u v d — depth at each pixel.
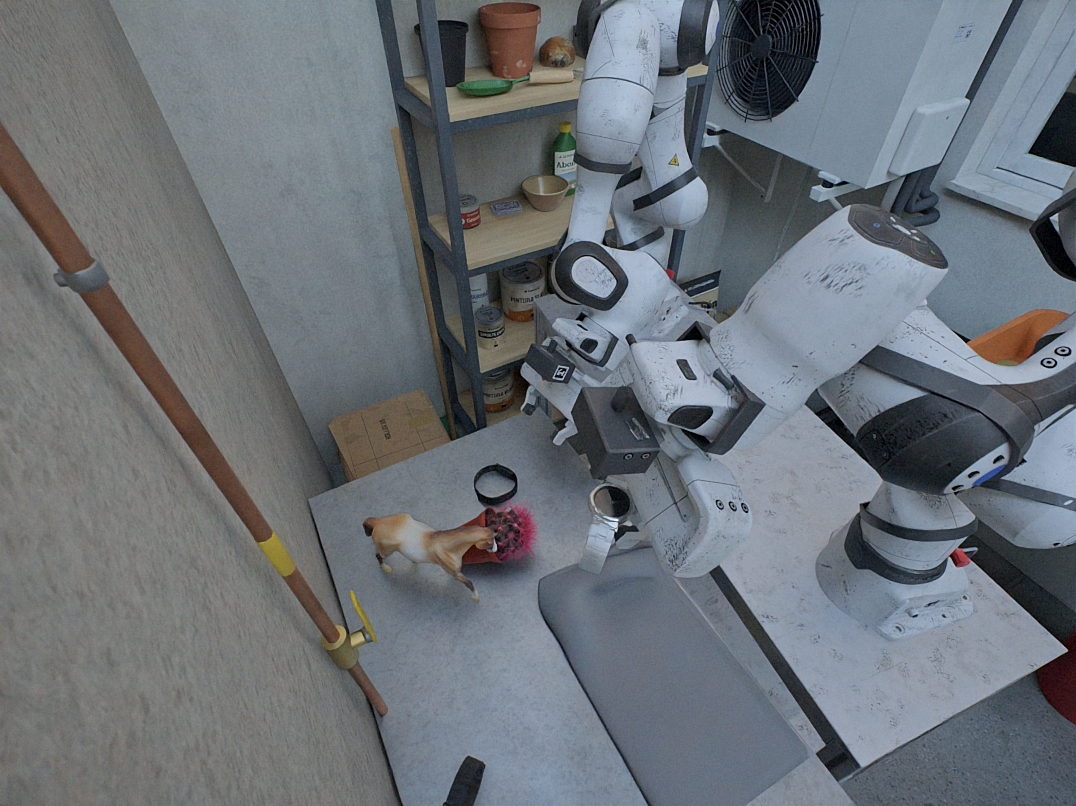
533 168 1.792
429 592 0.810
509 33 1.341
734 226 2.381
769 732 0.677
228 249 1.489
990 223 1.556
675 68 0.926
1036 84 1.439
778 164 2.070
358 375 1.953
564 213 1.719
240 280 1.554
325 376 1.888
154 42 1.171
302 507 0.859
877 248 0.326
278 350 1.742
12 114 0.299
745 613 0.874
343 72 1.370
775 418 0.395
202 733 0.226
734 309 2.434
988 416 0.341
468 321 1.628
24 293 0.227
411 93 1.403
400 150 1.376
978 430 0.344
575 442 2.240
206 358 0.564
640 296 0.831
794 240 2.139
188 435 0.321
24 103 0.326
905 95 1.301
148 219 0.561
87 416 0.238
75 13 0.639
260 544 0.404
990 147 1.569
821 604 0.857
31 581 0.159
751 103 1.949
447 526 0.890
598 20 0.822
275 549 0.414
